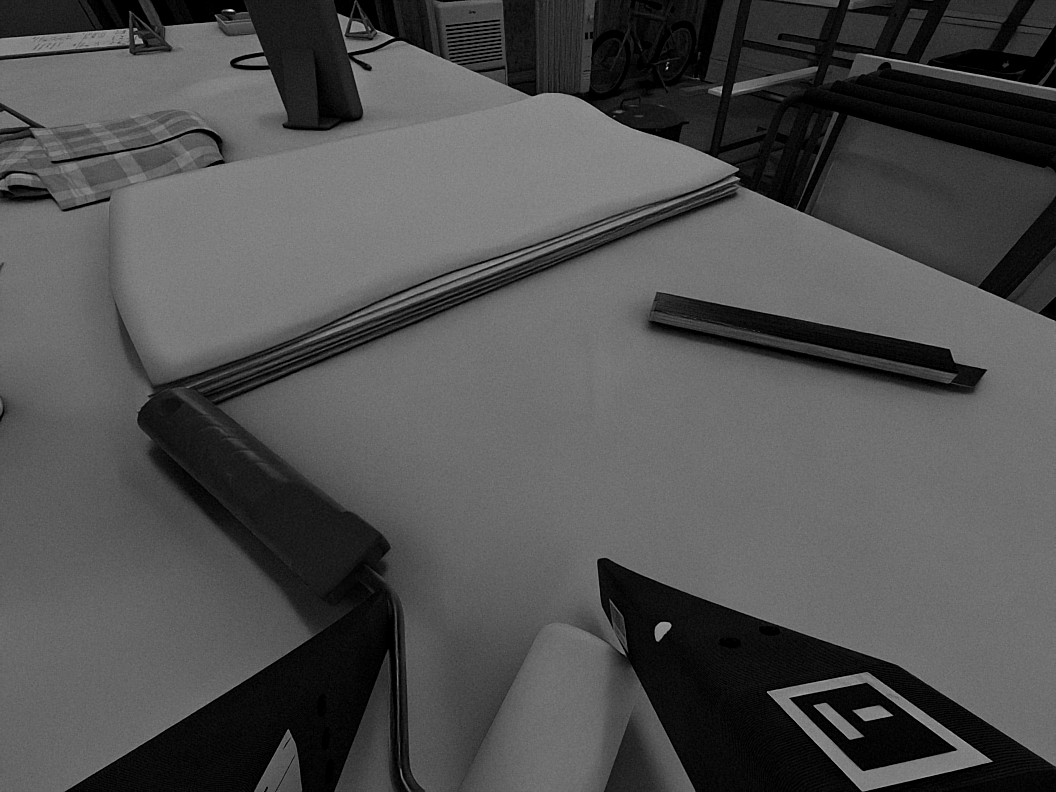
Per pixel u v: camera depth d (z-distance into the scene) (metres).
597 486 0.196
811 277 0.307
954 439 0.212
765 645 0.083
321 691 0.088
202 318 0.237
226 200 0.344
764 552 0.175
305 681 0.089
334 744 0.091
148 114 0.513
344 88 0.517
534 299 0.291
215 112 0.573
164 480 0.199
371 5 2.477
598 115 0.475
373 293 0.265
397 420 0.222
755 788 0.060
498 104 0.591
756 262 0.321
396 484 0.197
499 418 0.223
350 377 0.243
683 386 0.237
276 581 0.169
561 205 0.339
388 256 0.284
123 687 0.146
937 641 0.154
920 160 1.198
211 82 0.677
